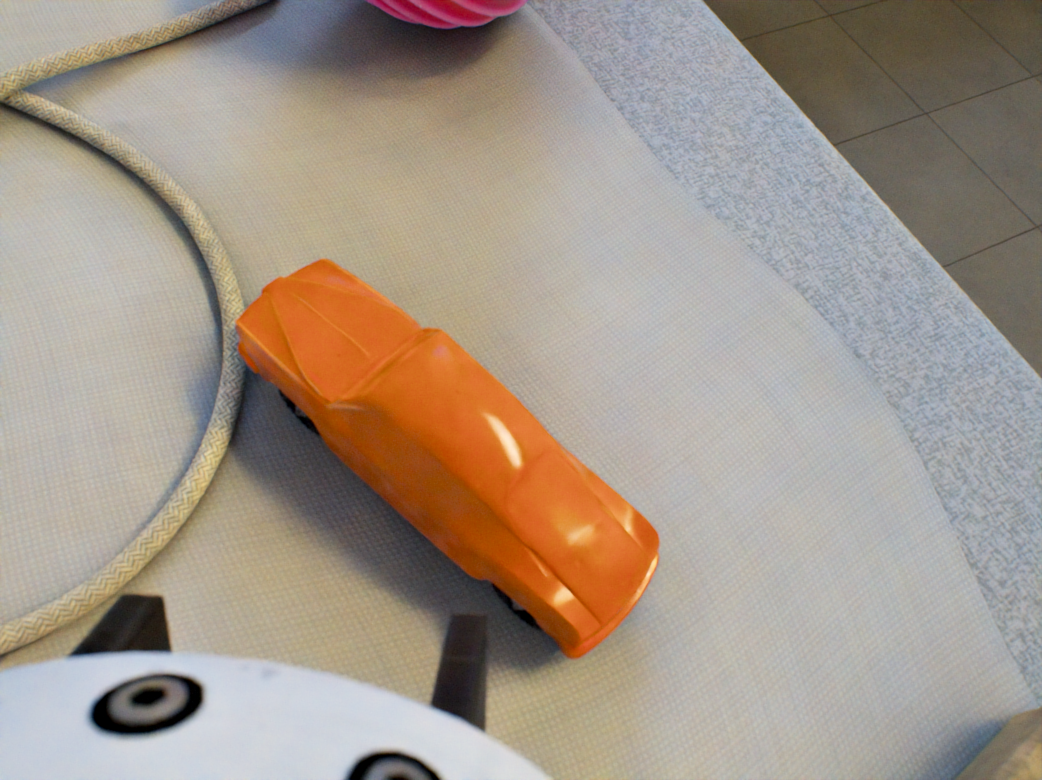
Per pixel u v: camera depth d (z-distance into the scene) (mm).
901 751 160
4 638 147
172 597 158
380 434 149
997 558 183
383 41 241
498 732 153
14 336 181
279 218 205
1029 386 208
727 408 193
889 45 1714
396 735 62
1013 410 203
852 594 174
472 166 221
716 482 184
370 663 157
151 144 212
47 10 231
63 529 162
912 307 216
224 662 66
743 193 229
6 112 212
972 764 156
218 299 192
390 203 212
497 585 153
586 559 146
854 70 1661
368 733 61
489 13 221
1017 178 1560
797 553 178
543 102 236
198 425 176
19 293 187
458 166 221
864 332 210
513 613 164
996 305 1399
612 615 148
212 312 190
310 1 245
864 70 1665
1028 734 149
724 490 183
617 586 148
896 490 188
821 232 225
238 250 199
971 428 199
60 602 151
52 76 214
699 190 227
